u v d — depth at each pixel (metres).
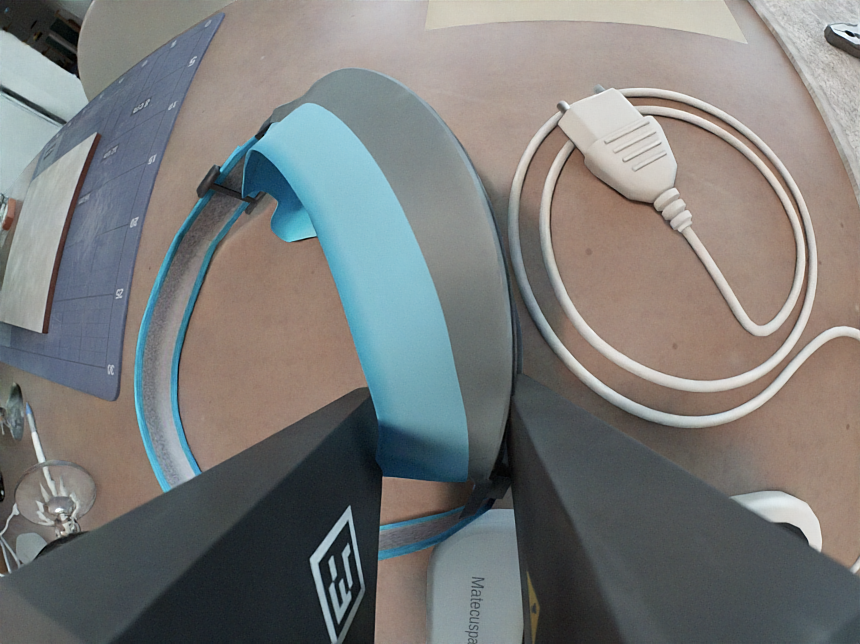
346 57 0.178
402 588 0.127
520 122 0.144
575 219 0.133
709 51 0.124
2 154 0.853
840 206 0.098
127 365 0.189
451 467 0.087
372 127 0.076
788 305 0.101
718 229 0.116
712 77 0.123
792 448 0.095
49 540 0.211
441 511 0.129
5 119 0.816
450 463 0.087
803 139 0.106
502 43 0.154
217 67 0.216
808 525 0.074
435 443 0.085
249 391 0.159
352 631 0.056
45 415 0.224
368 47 0.175
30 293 0.247
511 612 0.099
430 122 0.071
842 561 0.074
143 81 0.252
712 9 0.125
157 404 0.159
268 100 0.189
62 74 1.036
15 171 0.945
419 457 0.089
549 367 0.127
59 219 0.244
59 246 0.238
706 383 0.108
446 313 0.073
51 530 0.210
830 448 0.089
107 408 0.191
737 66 0.119
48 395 0.225
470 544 0.107
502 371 0.075
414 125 0.072
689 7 0.129
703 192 0.120
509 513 0.112
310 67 0.184
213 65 0.219
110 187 0.227
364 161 0.075
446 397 0.079
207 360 0.168
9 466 0.258
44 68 0.921
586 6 0.145
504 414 0.079
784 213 0.108
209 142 0.198
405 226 0.072
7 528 0.262
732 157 0.117
